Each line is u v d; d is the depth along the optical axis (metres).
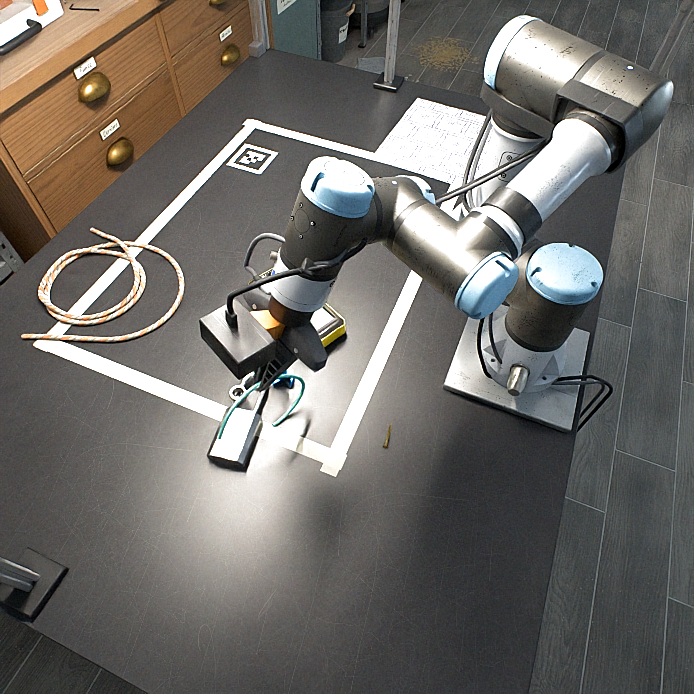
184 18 1.345
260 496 0.684
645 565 1.345
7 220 1.204
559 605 1.288
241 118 1.181
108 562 0.634
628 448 1.532
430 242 0.469
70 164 1.168
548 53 0.488
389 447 0.727
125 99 1.253
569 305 0.625
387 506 0.679
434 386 0.785
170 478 0.696
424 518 0.671
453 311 0.869
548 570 0.637
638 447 1.535
